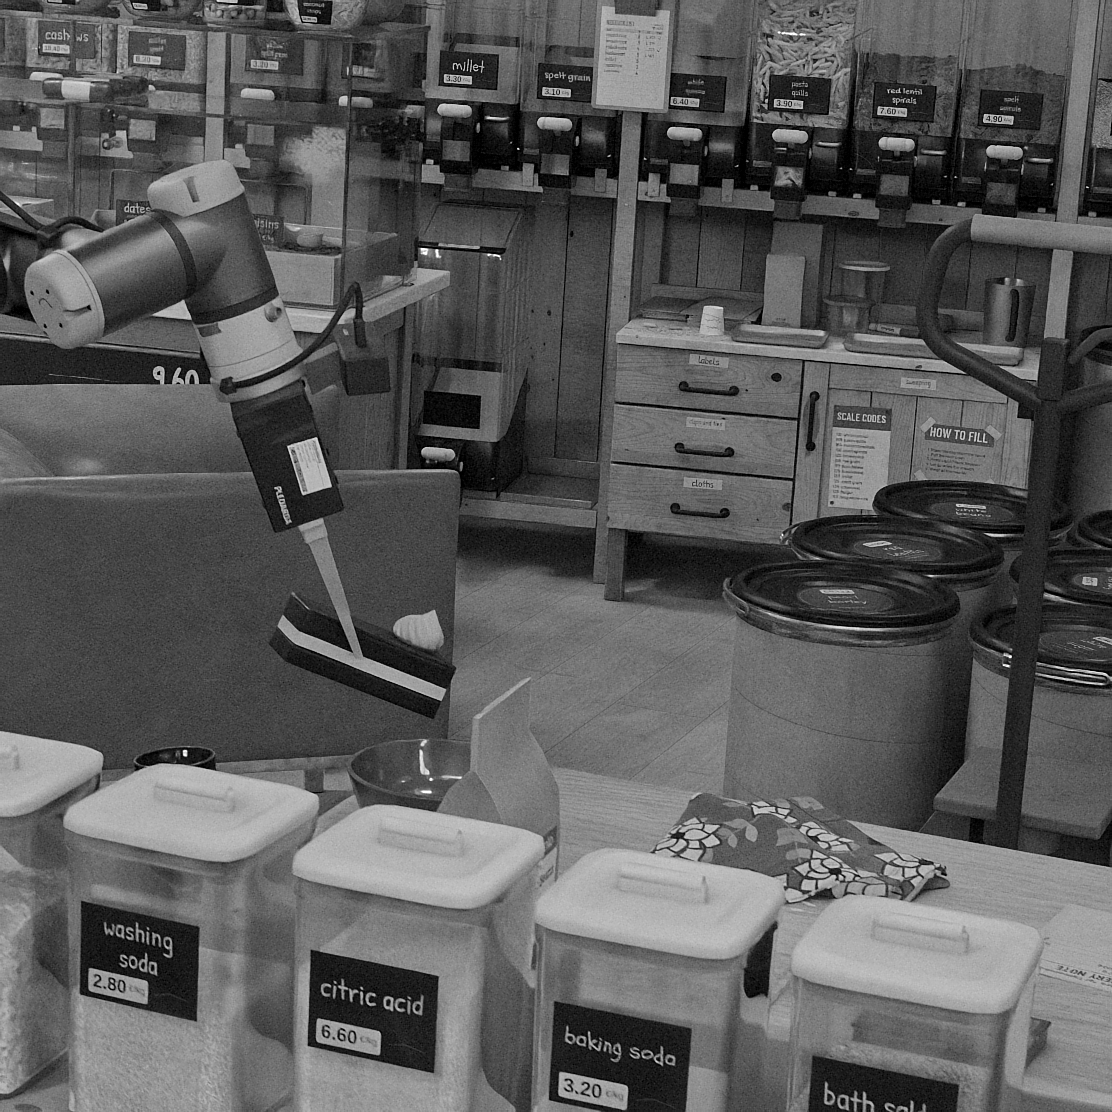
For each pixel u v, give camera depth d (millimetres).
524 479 6719
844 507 6179
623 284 6327
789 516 6202
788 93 6132
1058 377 3475
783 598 4284
